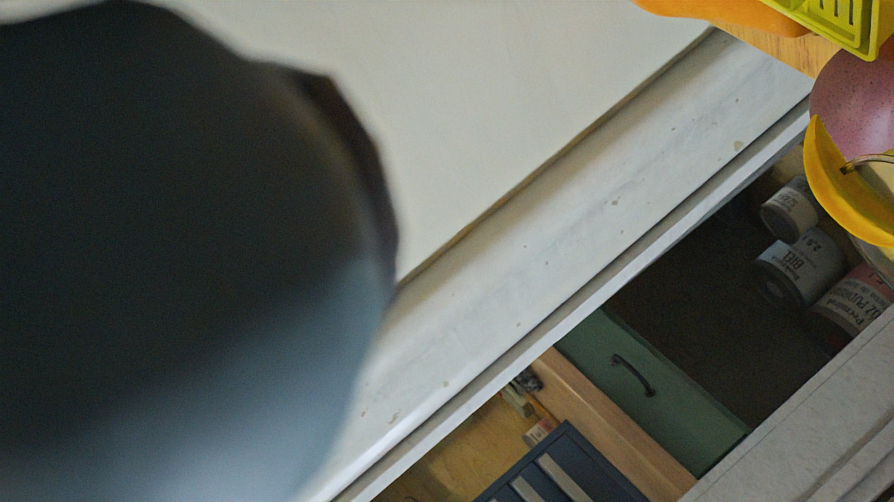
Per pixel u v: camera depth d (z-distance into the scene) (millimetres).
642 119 789
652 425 2008
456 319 771
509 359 848
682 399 2020
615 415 2020
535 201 772
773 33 581
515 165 765
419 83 669
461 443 2701
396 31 636
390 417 814
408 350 757
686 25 793
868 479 1628
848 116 531
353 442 803
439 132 703
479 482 2623
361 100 649
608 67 767
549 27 710
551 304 851
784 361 2604
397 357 754
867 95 521
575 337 2171
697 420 1986
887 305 2252
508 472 2327
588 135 794
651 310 2803
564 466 2295
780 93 889
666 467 1930
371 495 829
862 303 2262
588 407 2054
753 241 2830
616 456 2165
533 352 854
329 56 618
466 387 845
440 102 689
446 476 2660
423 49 656
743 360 2639
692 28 799
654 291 2834
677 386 2038
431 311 754
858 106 525
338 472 813
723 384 2618
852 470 1630
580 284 858
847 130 536
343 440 794
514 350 852
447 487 2642
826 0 448
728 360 2652
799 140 2155
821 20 457
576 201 779
